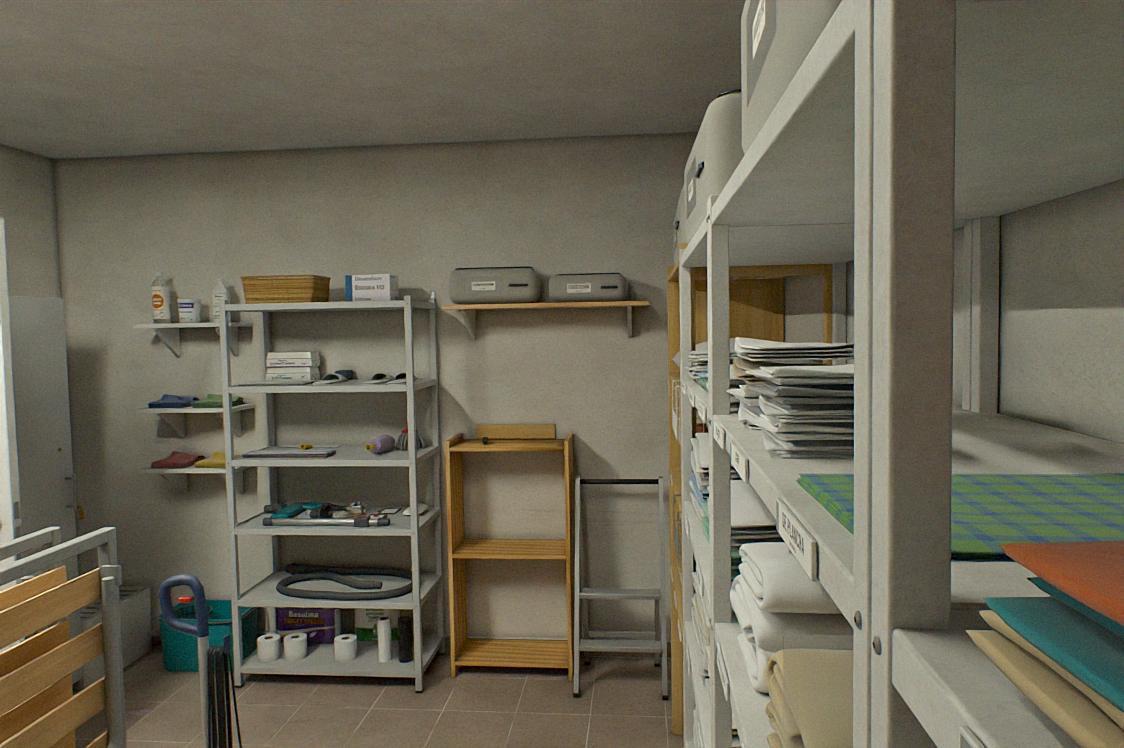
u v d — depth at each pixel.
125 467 4.090
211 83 2.846
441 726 3.239
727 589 1.284
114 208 4.014
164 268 4.006
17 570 1.323
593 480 3.706
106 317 4.052
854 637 0.436
